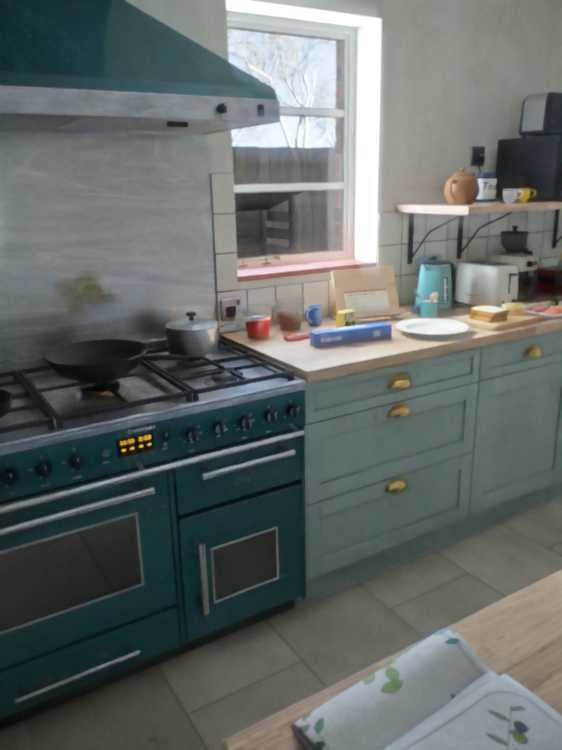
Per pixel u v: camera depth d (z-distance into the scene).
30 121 1.671
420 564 2.524
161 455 1.756
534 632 0.810
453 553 2.593
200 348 2.118
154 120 1.698
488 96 2.888
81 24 1.624
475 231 3.037
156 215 2.214
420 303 2.601
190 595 1.927
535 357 2.569
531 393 2.613
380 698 0.684
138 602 1.836
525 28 2.907
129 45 1.657
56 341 2.139
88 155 2.050
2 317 2.032
